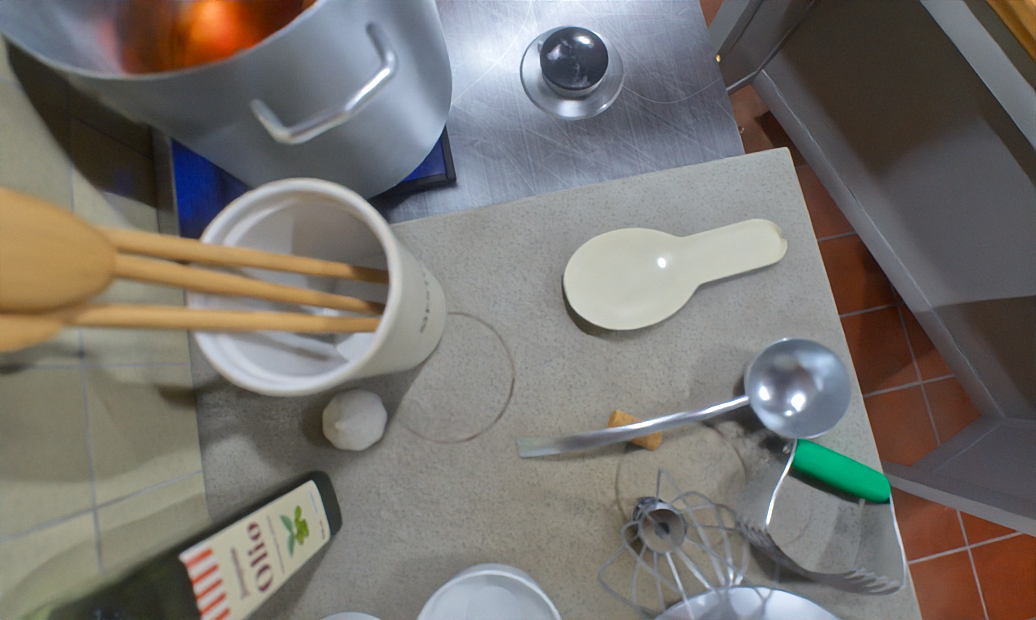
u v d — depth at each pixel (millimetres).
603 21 473
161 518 320
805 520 364
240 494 369
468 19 474
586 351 383
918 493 1007
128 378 318
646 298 380
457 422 376
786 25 946
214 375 383
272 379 234
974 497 866
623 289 383
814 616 342
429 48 323
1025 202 763
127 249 194
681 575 359
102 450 286
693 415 331
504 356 383
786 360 372
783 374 375
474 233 398
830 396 349
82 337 289
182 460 352
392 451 373
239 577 234
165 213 374
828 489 367
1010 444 941
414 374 382
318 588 359
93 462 279
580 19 473
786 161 406
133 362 325
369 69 269
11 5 230
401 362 313
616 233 387
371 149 333
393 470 371
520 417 376
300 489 321
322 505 338
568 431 375
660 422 328
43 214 160
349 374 225
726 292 390
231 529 243
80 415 277
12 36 210
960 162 827
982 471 920
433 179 432
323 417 346
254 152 289
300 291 282
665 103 460
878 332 1280
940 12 509
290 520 294
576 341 385
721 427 374
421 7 292
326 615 356
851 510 365
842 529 363
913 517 1210
